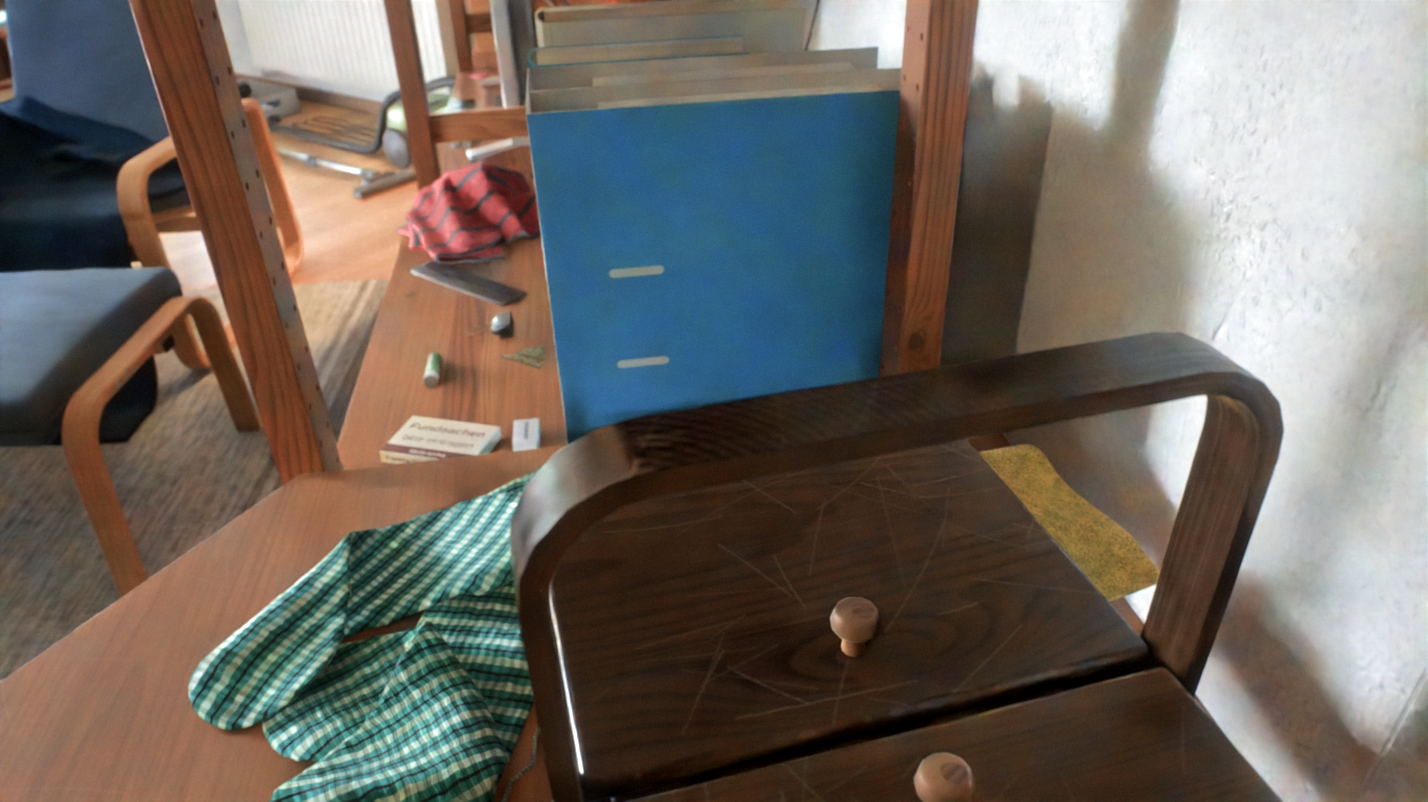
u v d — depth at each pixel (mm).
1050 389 229
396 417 912
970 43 612
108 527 1549
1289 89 480
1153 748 280
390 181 3367
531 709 499
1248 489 263
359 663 522
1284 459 513
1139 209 624
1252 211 517
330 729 478
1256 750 560
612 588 344
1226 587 283
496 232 1265
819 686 304
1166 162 589
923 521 372
